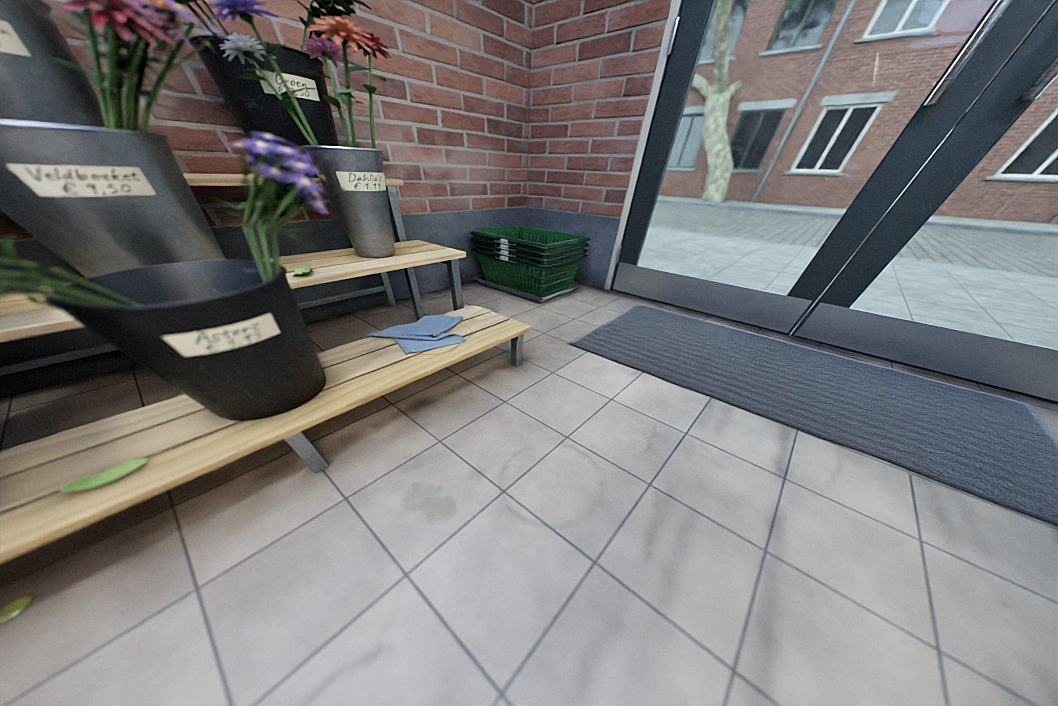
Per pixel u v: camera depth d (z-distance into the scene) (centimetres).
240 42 57.0
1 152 37.7
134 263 50.0
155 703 35.3
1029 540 55.4
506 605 44.4
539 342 112.9
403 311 132.6
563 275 146.8
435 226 138.3
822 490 62.8
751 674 39.1
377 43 60.8
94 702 35.2
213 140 81.0
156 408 55.7
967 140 78.0
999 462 70.5
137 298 47.6
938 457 71.2
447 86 113.9
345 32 49.3
